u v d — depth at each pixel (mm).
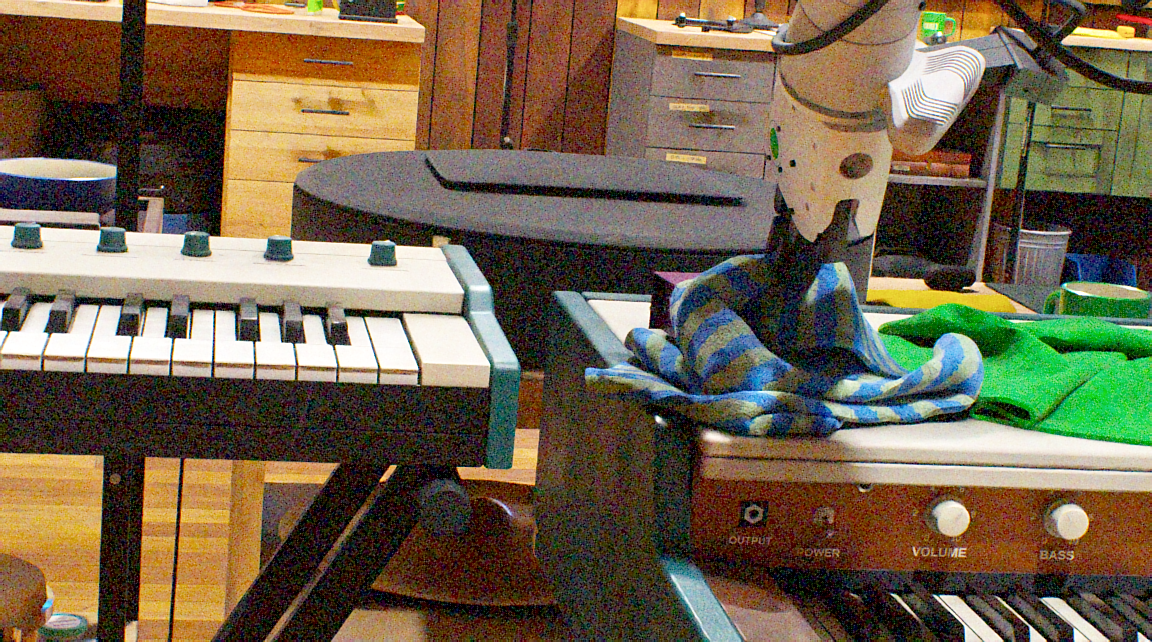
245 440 1133
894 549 1258
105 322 1194
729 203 1922
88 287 1238
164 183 5703
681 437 1227
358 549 1239
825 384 1246
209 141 5840
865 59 1129
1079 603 1260
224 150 6088
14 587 1955
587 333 1469
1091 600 1250
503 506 2017
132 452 1124
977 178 6136
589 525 1417
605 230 1702
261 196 5680
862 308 1655
